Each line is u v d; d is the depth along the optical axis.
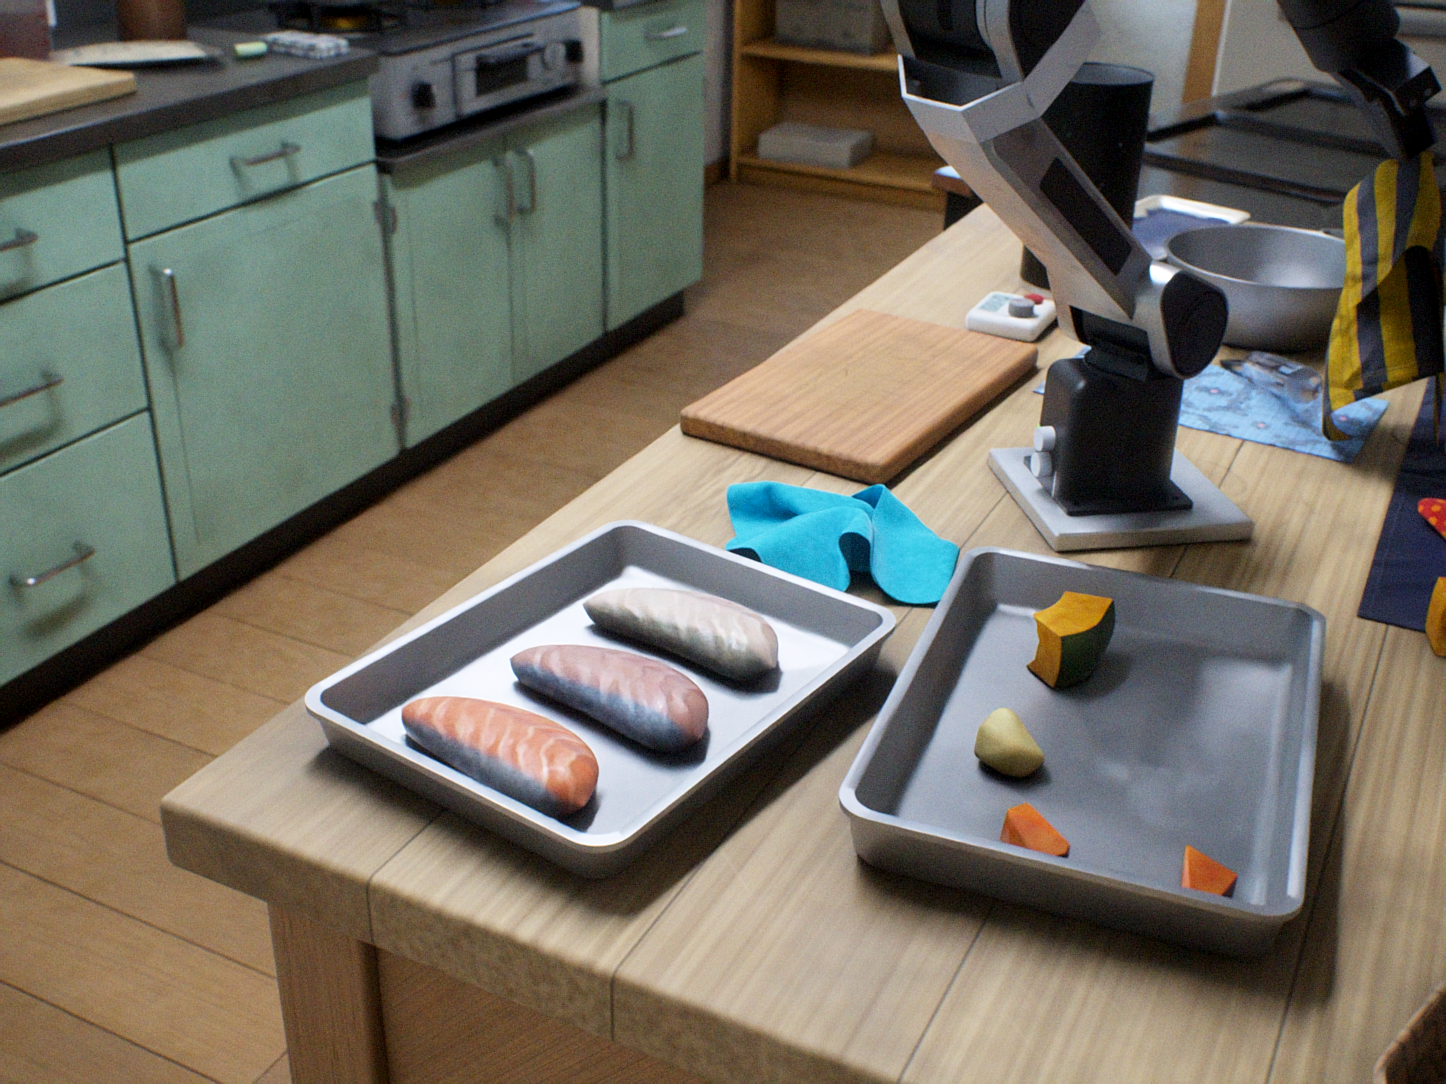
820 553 0.987
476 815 0.758
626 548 0.992
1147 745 0.836
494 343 3.169
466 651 0.894
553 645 0.870
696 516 1.071
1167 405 1.042
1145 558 1.031
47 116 2.151
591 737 0.831
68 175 2.141
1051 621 0.879
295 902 0.762
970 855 0.714
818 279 4.278
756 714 0.854
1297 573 1.018
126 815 2.146
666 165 3.643
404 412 2.957
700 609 0.901
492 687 0.871
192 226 2.367
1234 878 0.720
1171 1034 0.655
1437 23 3.656
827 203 4.956
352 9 2.901
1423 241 1.026
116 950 1.914
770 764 0.818
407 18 2.994
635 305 3.665
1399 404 1.279
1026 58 0.812
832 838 0.765
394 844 0.754
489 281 3.103
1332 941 0.708
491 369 3.181
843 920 0.713
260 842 0.757
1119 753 0.829
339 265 2.687
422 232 2.874
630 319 3.769
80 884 2.019
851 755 0.827
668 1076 0.754
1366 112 1.063
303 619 2.619
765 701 0.865
